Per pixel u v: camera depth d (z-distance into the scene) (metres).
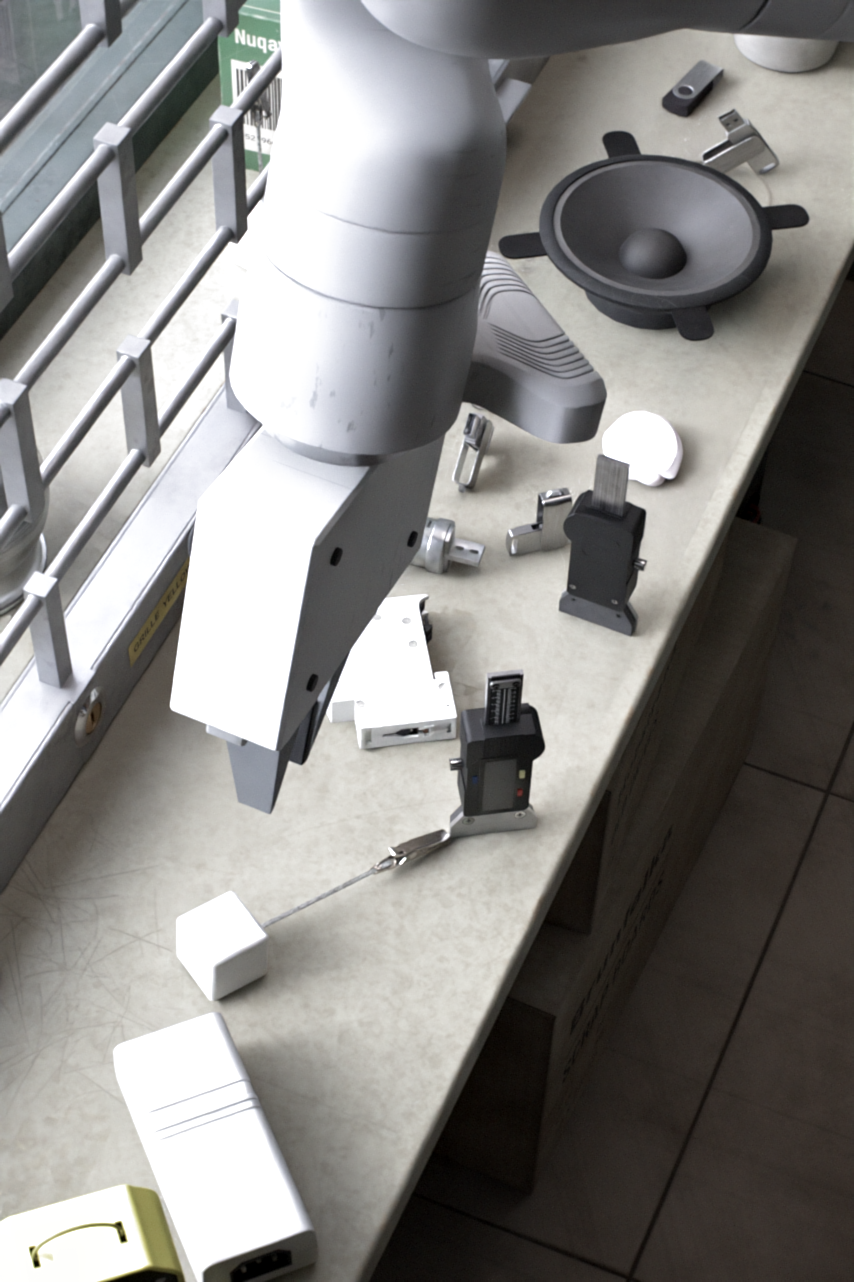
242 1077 0.984
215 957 1.022
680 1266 1.577
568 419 0.726
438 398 0.711
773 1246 1.587
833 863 1.790
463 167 0.658
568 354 0.736
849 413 2.101
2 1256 0.834
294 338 0.691
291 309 0.688
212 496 0.703
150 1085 0.979
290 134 0.665
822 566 1.984
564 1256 1.580
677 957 1.734
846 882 1.780
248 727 0.747
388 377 0.694
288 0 0.665
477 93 0.672
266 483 0.713
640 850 1.484
